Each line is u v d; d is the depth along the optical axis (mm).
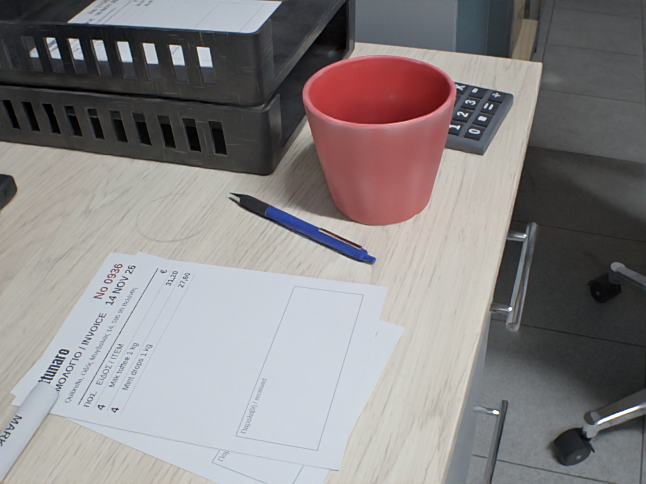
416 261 532
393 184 531
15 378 466
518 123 667
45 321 506
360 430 424
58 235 579
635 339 1431
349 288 512
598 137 1992
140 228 580
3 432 411
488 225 559
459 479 981
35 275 544
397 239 552
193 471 407
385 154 509
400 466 404
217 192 610
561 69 2303
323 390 446
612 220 1717
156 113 612
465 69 752
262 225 574
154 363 469
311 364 462
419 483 395
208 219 583
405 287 513
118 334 490
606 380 1359
